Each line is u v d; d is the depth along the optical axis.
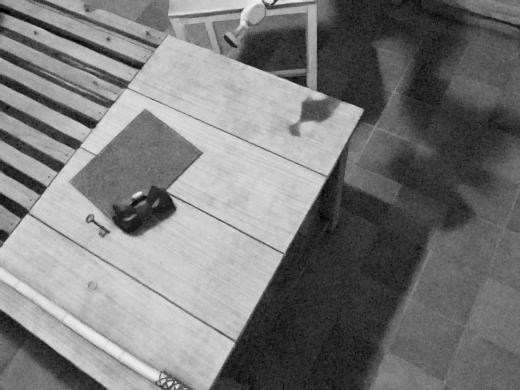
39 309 0.926
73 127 1.115
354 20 2.200
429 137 1.877
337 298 1.650
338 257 1.714
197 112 1.084
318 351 1.583
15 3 1.346
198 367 0.836
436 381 1.494
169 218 0.974
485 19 2.028
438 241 1.689
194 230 0.954
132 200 0.950
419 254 1.678
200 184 0.999
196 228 0.955
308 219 1.604
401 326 1.580
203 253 0.929
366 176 1.840
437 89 1.970
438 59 2.037
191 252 0.934
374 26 2.168
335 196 1.388
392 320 1.592
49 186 1.051
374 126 1.936
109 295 0.918
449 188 1.770
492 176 1.768
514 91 1.916
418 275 1.646
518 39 2.025
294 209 0.943
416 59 2.053
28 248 0.989
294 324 1.632
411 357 1.534
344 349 1.573
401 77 2.024
